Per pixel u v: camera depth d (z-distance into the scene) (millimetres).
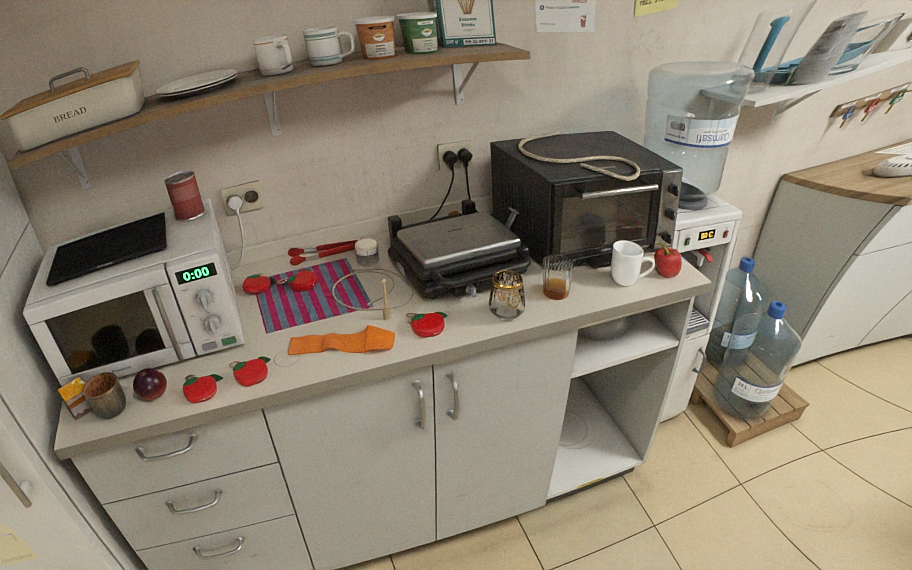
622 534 1753
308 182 1574
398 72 1398
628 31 1369
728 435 1886
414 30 1170
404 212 1662
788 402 1866
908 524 1527
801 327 1890
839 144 1763
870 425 1814
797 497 1654
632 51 1412
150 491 1392
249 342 1385
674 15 1355
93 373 1325
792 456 1782
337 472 1474
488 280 1347
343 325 1372
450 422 1436
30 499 1146
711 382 2041
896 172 1599
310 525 1600
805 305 1848
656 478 1882
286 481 1460
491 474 1617
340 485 1510
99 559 1376
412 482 1563
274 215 1622
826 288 1749
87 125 1149
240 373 1267
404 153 1563
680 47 1420
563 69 1436
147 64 1266
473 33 1238
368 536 1692
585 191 1200
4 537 1263
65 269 1263
